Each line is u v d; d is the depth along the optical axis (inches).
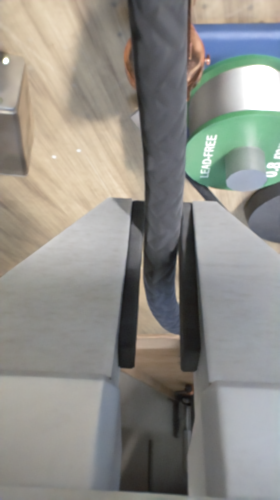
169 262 2.57
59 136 9.50
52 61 7.68
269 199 10.73
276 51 6.97
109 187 11.28
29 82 8.13
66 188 11.39
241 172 7.09
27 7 6.78
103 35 7.16
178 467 51.37
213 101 7.11
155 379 42.16
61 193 11.63
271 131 6.87
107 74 7.89
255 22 6.88
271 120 6.64
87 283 2.12
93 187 11.31
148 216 2.36
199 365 2.01
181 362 2.07
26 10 6.83
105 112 8.77
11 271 2.18
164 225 2.35
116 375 2.01
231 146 7.23
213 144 7.19
